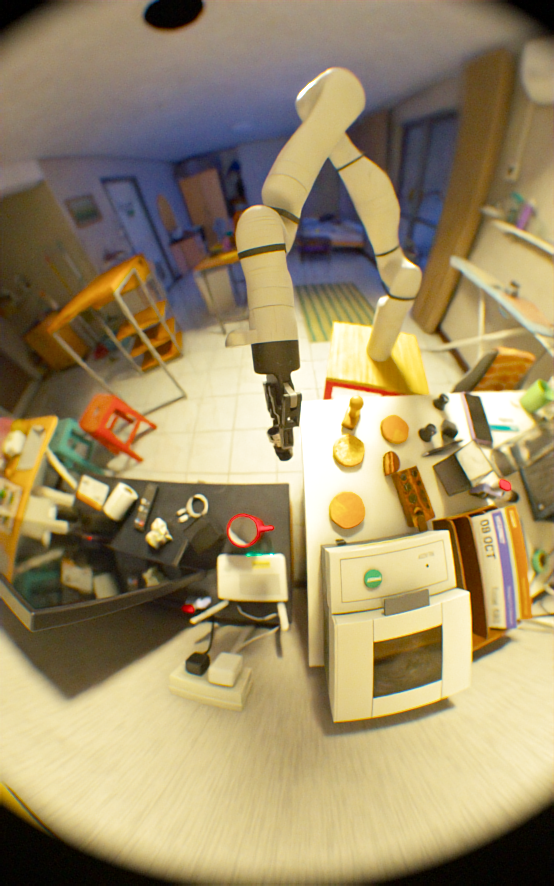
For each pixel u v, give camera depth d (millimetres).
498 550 189
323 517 345
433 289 1338
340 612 174
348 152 191
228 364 1676
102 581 199
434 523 294
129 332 1408
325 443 421
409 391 558
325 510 351
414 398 450
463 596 134
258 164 2453
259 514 542
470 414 389
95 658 143
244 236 207
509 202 435
